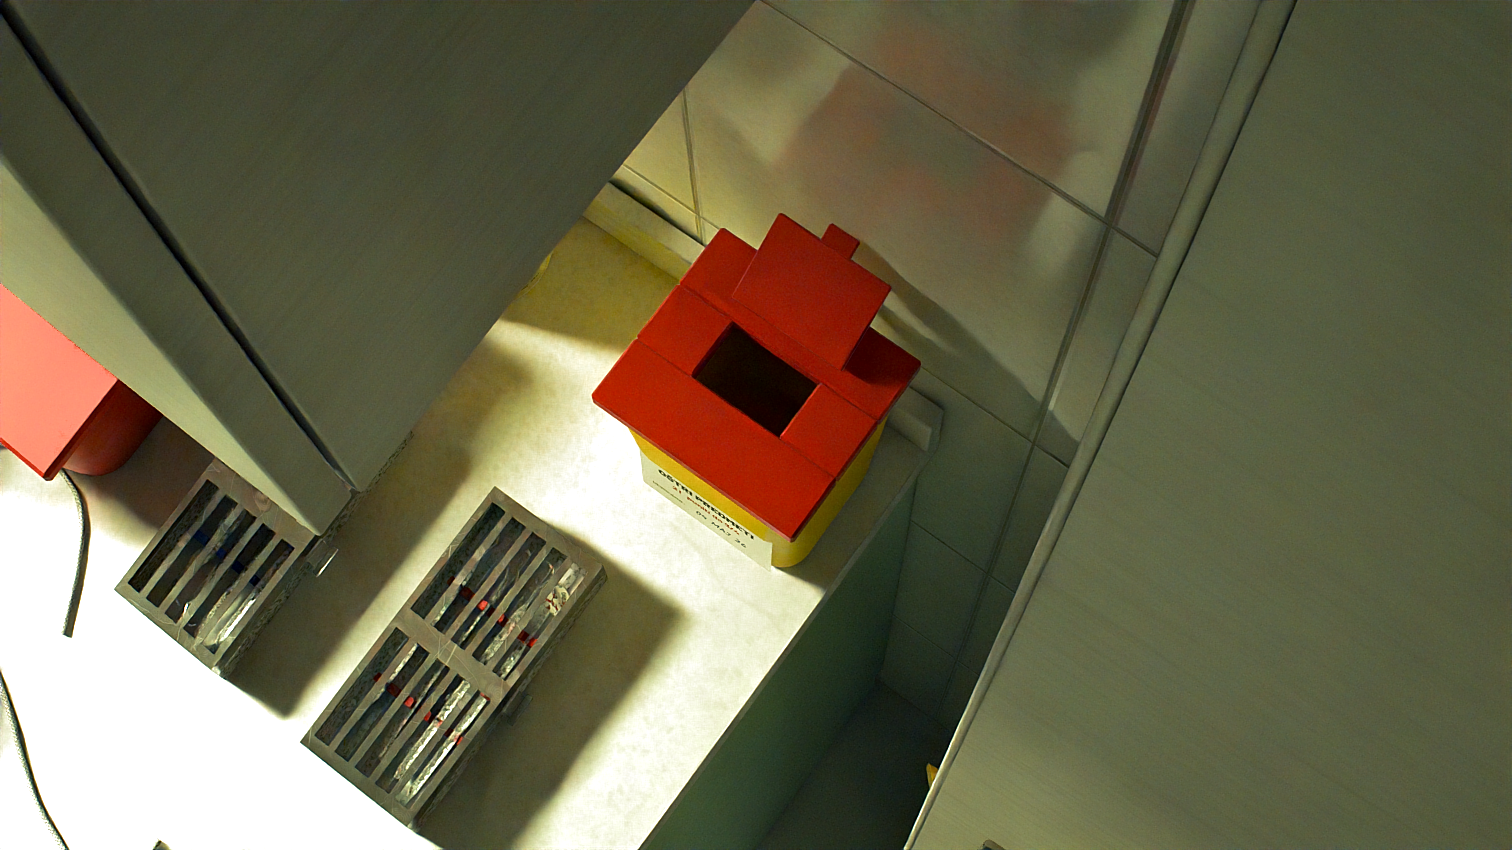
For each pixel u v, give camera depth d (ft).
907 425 4.267
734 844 6.120
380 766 4.055
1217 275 1.169
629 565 4.284
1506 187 0.905
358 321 1.937
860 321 3.736
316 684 4.218
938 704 6.861
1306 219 1.049
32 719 4.200
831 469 3.741
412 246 1.945
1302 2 0.885
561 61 1.993
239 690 4.215
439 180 1.909
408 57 1.701
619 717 4.191
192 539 4.312
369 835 4.124
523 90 1.955
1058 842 3.094
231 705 4.206
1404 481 1.244
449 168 1.913
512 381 4.406
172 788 4.155
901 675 6.848
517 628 4.134
